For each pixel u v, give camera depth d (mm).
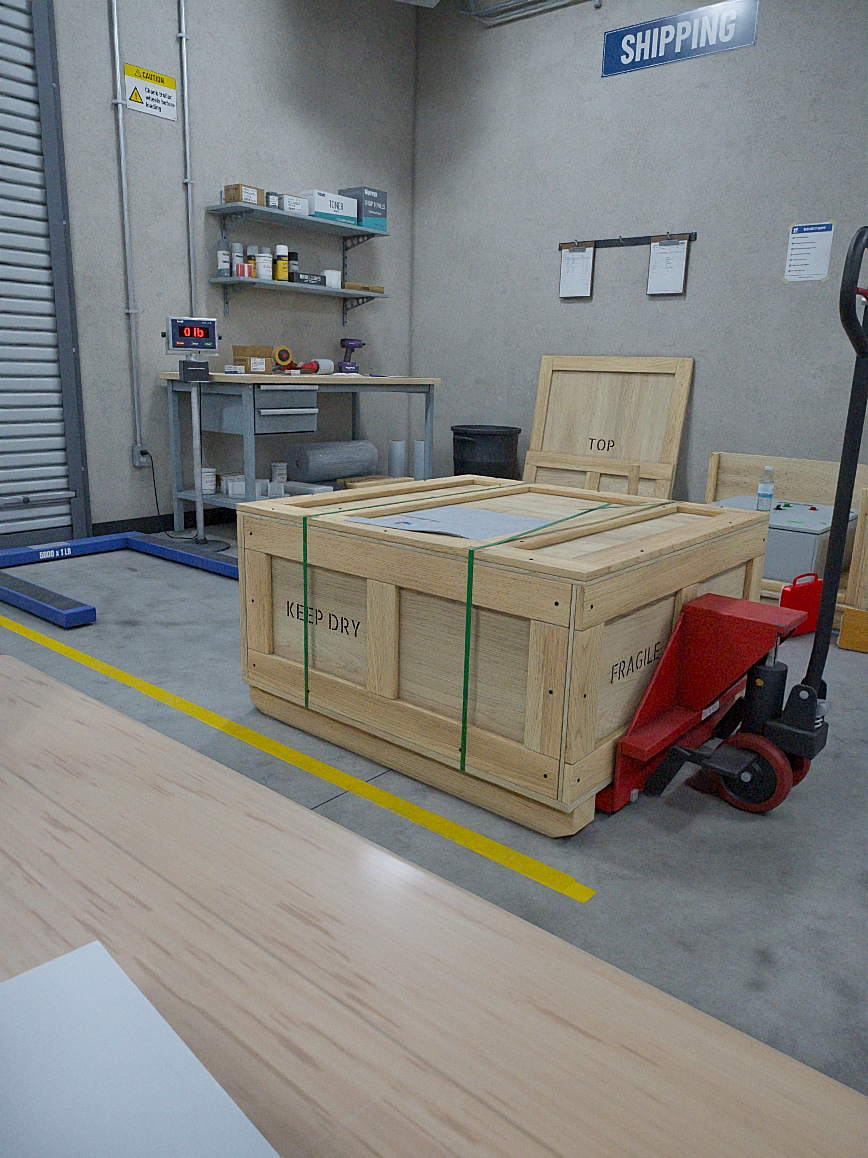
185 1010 112
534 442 5477
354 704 2075
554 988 117
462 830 1802
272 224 5046
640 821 1860
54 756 181
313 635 2160
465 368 5873
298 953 123
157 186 4446
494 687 1802
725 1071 104
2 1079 74
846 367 4324
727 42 4420
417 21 5639
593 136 4985
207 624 3163
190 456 4895
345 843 152
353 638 2064
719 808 1926
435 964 121
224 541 4633
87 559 4128
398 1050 106
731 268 4606
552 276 5316
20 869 141
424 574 1851
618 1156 93
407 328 6103
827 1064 1215
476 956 123
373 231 5279
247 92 4758
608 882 1634
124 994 84
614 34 4797
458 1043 107
